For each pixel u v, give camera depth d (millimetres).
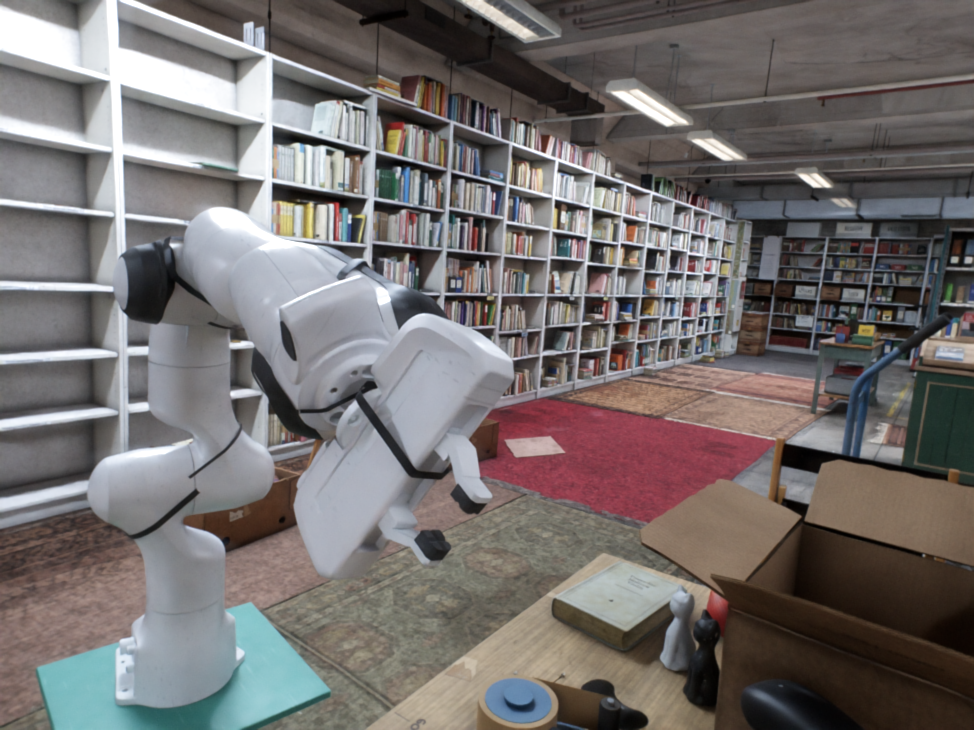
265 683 1069
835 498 1001
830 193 10151
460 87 5860
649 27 4611
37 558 2668
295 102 4111
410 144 4642
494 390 421
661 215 8635
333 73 5084
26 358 2889
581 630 1006
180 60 3511
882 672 638
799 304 12901
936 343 4554
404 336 437
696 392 7615
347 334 457
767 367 10405
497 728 719
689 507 893
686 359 10280
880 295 12132
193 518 2712
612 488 3964
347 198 4439
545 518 3408
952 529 914
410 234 4744
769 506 996
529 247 6098
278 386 545
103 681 1058
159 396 947
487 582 2676
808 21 5146
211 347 952
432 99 4773
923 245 11895
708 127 7539
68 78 3048
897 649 568
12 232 3012
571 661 929
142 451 979
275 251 543
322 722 1827
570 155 6499
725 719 732
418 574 2705
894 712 636
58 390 3244
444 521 3277
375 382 456
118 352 3188
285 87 4040
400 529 436
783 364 10944
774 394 7846
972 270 6647
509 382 426
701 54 5971
